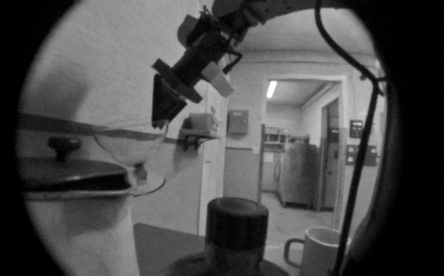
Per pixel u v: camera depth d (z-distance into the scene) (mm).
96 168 123
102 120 366
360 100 1894
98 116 354
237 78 2272
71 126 293
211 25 313
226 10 256
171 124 701
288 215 2989
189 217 988
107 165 138
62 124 275
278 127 4689
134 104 470
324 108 3222
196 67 303
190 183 974
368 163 1815
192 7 832
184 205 899
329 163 3228
